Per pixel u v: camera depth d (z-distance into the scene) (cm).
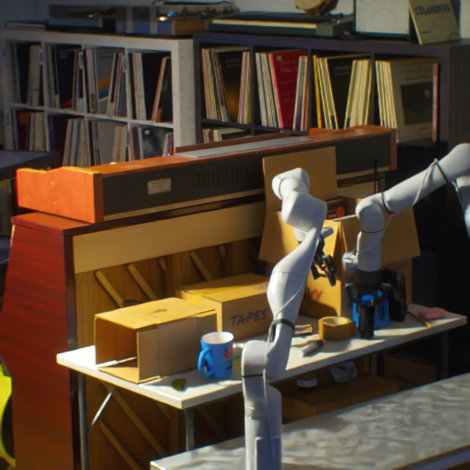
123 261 423.5
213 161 438.8
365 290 409.5
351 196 486.9
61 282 411.5
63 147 711.5
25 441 441.7
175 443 451.0
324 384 441.9
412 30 543.0
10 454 510.5
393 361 567.6
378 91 544.5
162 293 443.1
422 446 363.5
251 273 445.2
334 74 567.7
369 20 558.8
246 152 447.6
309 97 573.9
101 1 741.6
